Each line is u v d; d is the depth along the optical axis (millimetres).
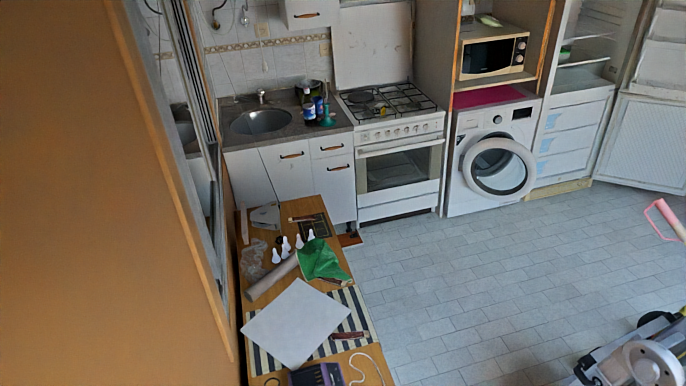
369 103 2761
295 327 1442
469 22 2961
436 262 2722
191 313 854
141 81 765
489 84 2593
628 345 1133
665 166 2926
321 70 2853
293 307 1514
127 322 510
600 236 2851
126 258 550
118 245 531
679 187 2975
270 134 2409
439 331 2291
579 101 2855
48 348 337
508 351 2172
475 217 3081
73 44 514
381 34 2793
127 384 474
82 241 434
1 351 283
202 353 881
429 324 2332
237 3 2495
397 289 2551
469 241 2872
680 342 1384
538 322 2309
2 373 279
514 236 2892
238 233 1873
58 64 461
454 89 2546
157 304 642
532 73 2676
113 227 526
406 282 2594
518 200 3166
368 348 1363
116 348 464
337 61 2802
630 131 2907
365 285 2589
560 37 2528
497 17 2915
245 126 2727
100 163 525
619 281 2520
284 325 1452
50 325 346
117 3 706
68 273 392
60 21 489
